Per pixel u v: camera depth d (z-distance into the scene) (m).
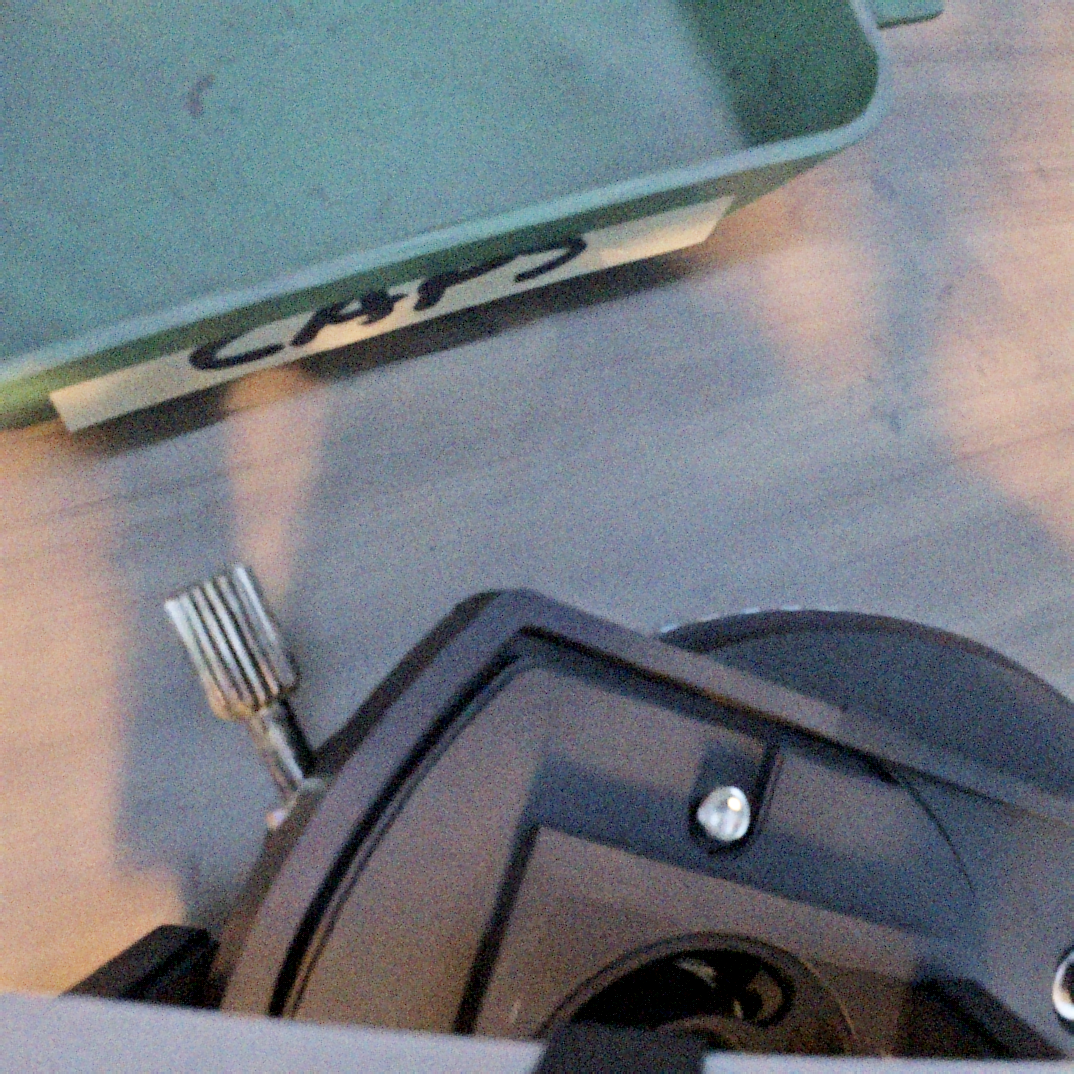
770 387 0.170
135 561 0.146
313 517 0.152
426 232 0.121
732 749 0.130
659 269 0.168
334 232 0.153
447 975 0.113
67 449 0.146
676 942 0.118
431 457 0.157
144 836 0.143
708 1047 0.134
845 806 0.131
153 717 0.145
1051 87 0.191
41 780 0.140
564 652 0.126
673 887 0.117
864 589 0.170
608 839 0.120
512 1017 0.110
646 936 0.117
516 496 0.159
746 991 0.139
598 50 0.166
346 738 0.116
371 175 0.155
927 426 0.176
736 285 0.171
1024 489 0.179
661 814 0.122
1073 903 0.147
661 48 0.168
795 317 0.173
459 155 0.159
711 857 0.125
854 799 0.131
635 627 0.161
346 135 0.155
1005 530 0.177
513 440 0.160
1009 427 0.180
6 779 0.139
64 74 0.147
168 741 0.145
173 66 0.150
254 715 0.118
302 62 0.155
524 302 0.163
